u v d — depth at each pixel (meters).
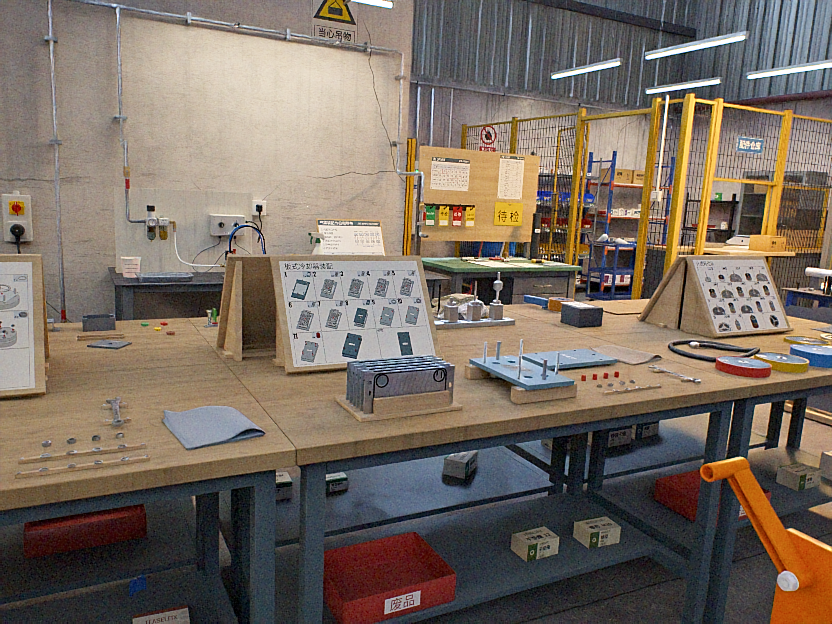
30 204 3.335
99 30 3.388
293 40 3.843
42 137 3.358
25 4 3.225
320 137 4.022
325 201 4.110
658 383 1.781
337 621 1.616
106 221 3.564
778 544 0.771
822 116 8.337
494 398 1.576
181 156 3.678
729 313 2.499
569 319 2.558
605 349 2.119
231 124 3.770
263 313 1.912
